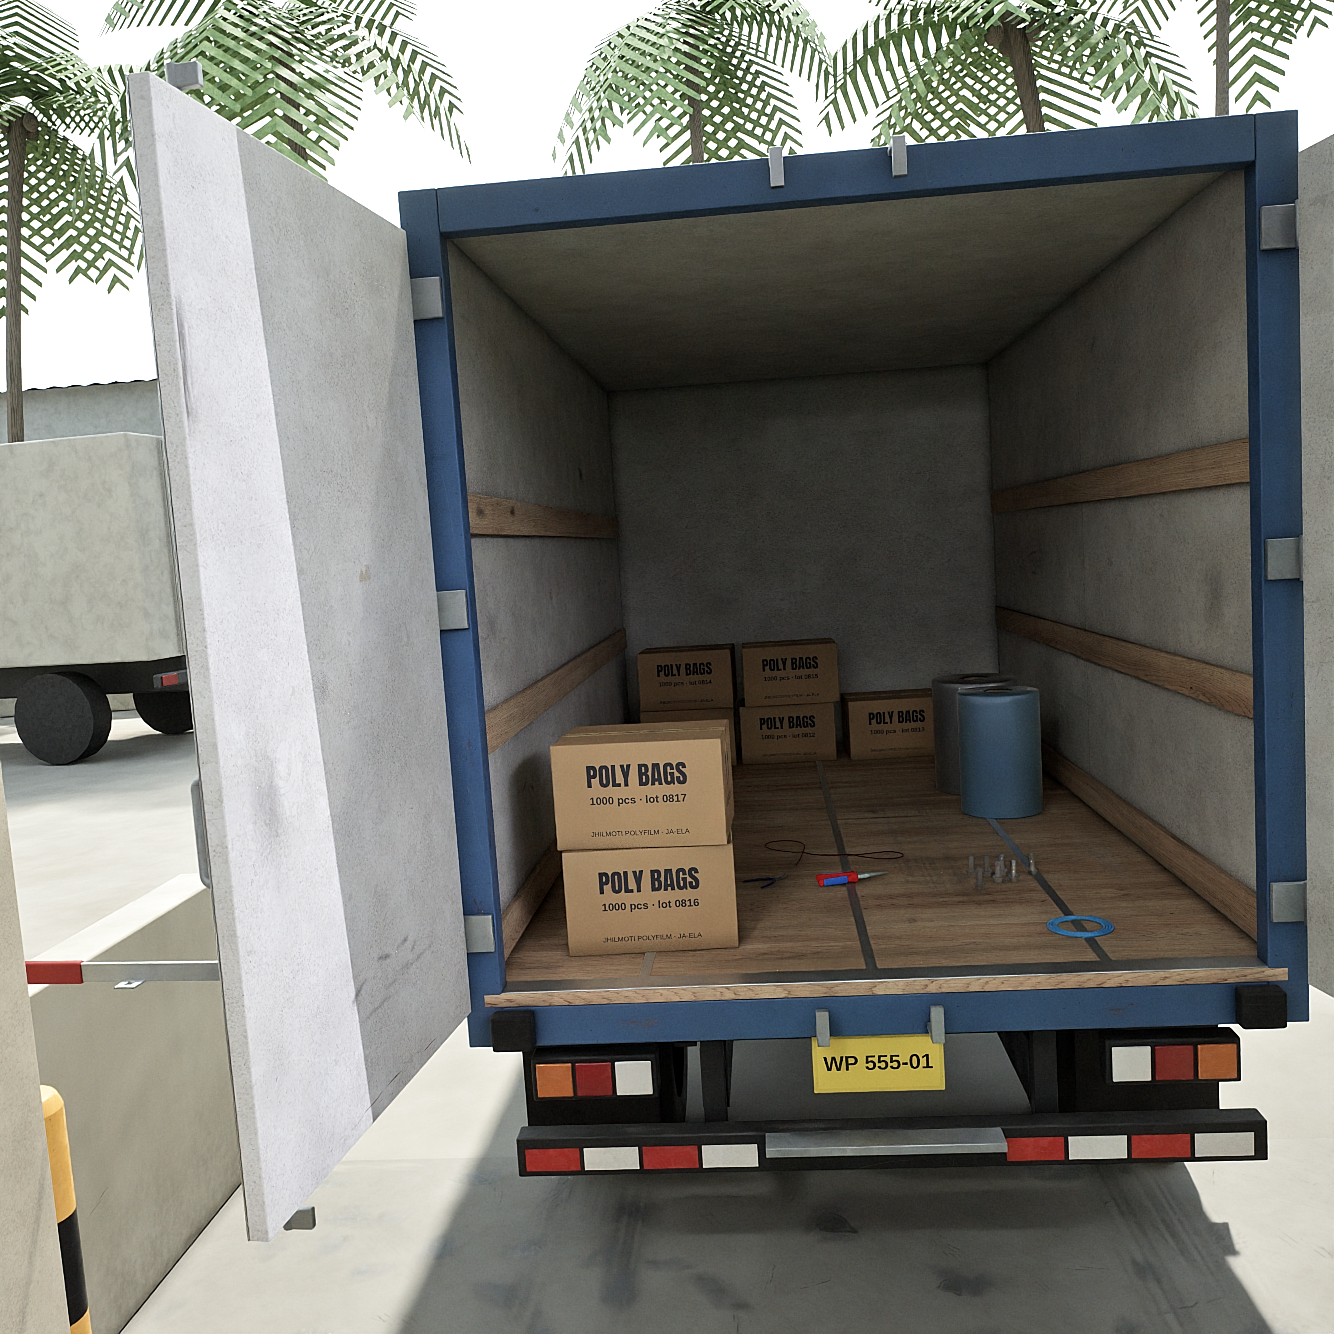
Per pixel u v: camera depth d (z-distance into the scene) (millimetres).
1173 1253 2876
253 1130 1720
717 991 2569
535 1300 2856
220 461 1702
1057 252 3215
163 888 3376
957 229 2899
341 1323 2816
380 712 2190
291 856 1849
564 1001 2598
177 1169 3135
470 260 2883
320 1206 3341
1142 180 2580
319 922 1927
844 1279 2859
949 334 4449
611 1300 2837
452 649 2536
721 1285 2867
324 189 2063
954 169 2358
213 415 1690
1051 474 4236
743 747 5112
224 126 1753
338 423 2075
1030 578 4664
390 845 2207
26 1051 1755
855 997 2547
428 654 2427
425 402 2486
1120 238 3101
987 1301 2743
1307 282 2267
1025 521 4696
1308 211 2248
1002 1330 2640
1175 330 2918
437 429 2490
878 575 5412
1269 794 2436
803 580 5441
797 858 3561
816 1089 2600
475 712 2546
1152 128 2322
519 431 3362
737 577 5462
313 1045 1889
